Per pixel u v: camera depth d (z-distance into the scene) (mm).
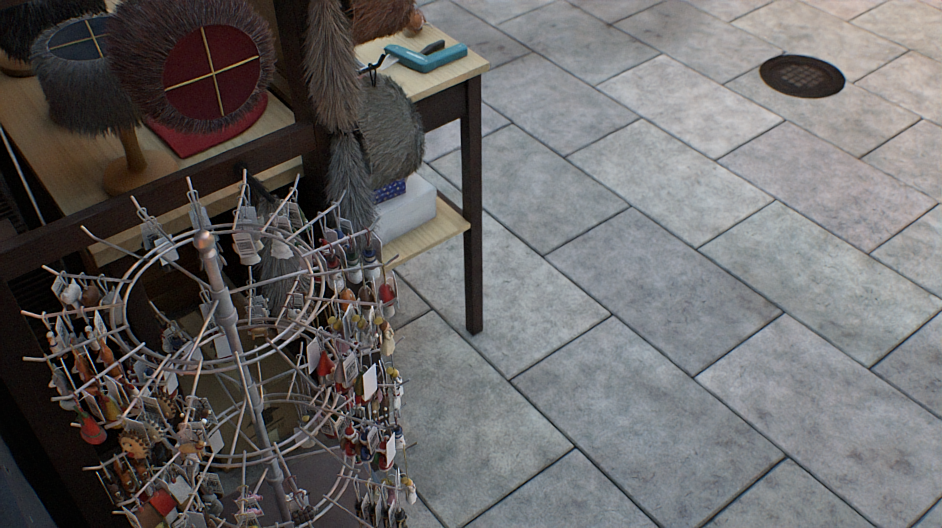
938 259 2649
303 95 1409
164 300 2485
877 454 2154
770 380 2323
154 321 1586
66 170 1553
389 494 1149
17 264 1239
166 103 1120
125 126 1365
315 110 1419
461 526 2032
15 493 1101
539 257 2677
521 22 3731
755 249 2692
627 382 2324
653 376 2338
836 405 2262
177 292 2497
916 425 2214
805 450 2164
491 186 2931
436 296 2563
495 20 3749
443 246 2719
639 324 2473
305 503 911
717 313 2500
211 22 1096
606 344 2421
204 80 1135
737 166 2992
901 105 3244
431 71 1853
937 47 3537
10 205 2889
